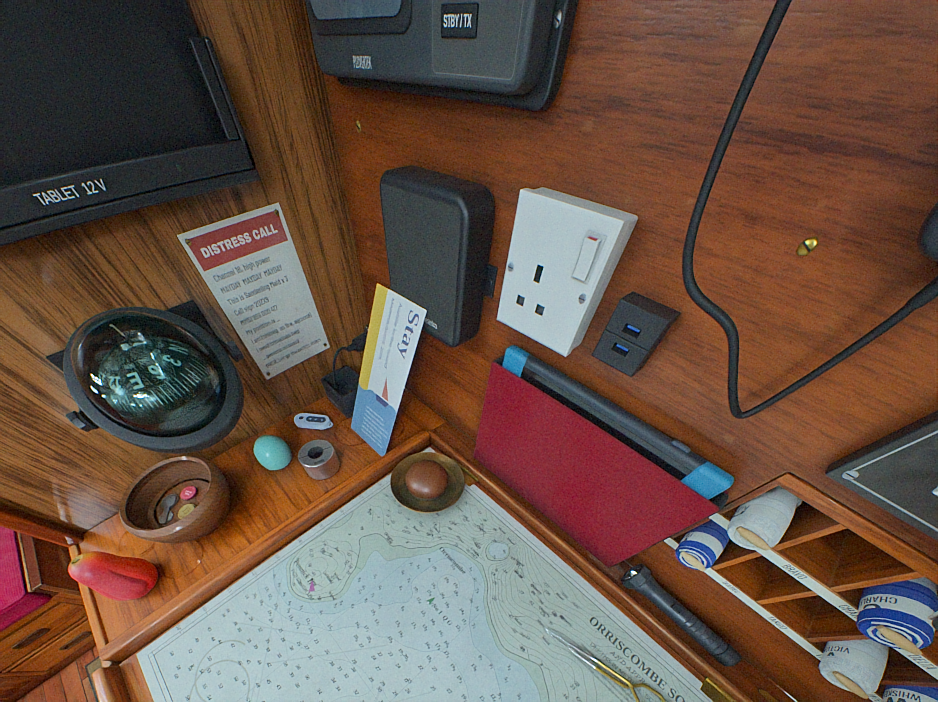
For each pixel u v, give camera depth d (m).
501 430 0.348
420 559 0.362
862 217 0.112
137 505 0.351
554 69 0.144
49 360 0.255
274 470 0.428
